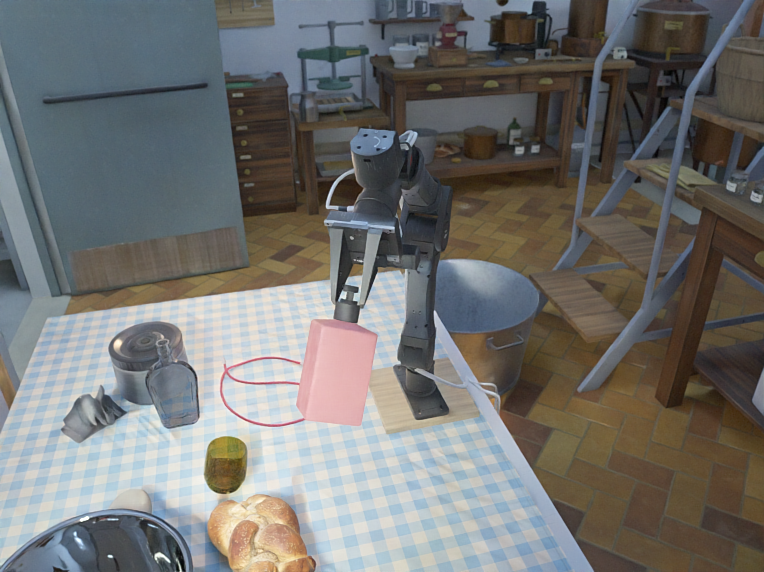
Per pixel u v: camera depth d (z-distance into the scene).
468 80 3.918
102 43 2.699
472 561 1.004
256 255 3.591
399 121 3.939
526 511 1.091
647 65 4.218
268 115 3.771
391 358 1.499
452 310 2.811
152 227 3.164
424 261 1.180
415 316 1.240
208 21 2.799
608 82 4.317
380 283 1.822
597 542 1.852
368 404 1.353
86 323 1.654
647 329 2.858
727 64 2.264
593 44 4.163
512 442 1.247
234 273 3.401
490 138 4.272
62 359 1.511
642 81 4.922
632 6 2.336
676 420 2.316
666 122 2.620
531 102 4.788
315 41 4.200
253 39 4.100
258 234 3.845
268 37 4.116
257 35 4.094
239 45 4.097
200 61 2.869
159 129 2.952
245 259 3.417
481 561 1.004
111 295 3.214
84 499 1.124
